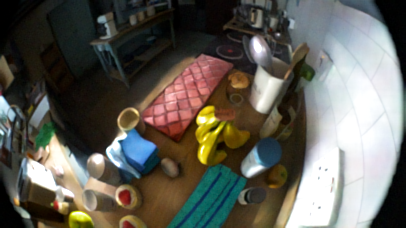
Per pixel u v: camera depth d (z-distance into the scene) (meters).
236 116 0.477
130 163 0.330
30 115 0.547
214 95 0.539
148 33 3.342
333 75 0.230
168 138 0.436
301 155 0.316
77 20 1.534
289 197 0.260
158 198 0.318
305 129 0.363
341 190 0.088
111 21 1.153
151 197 0.318
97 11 3.721
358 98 0.113
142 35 3.335
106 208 0.239
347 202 0.059
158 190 0.333
